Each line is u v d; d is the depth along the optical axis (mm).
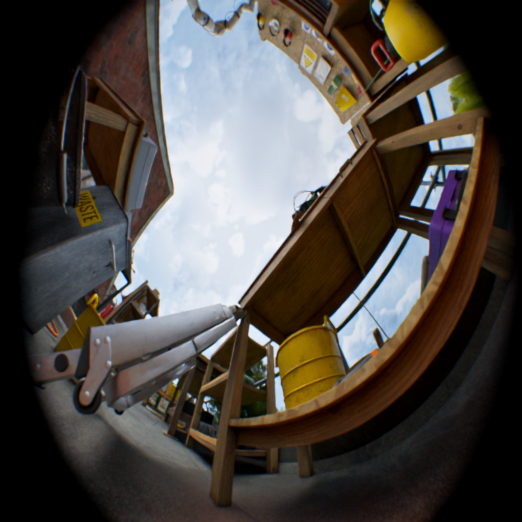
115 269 212
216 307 418
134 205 388
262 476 251
